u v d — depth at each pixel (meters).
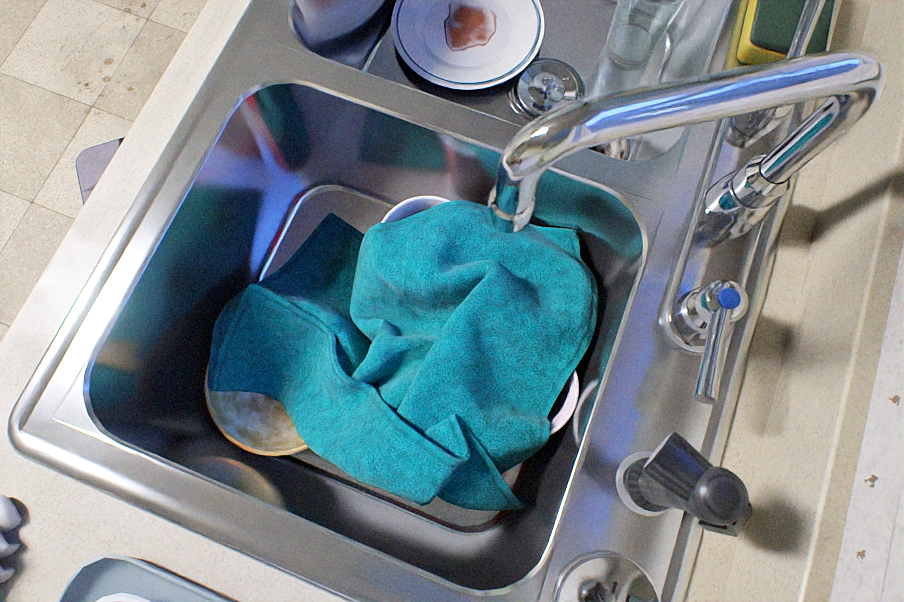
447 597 0.416
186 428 0.567
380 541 0.454
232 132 0.533
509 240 0.553
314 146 0.626
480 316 0.509
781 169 0.398
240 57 0.535
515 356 0.522
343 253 0.673
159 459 0.443
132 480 0.437
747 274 0.467
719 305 0.411
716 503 0.308
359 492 0.603
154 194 0.498
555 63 0.737
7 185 1.499
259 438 0.585
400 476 0.472
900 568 0.238
